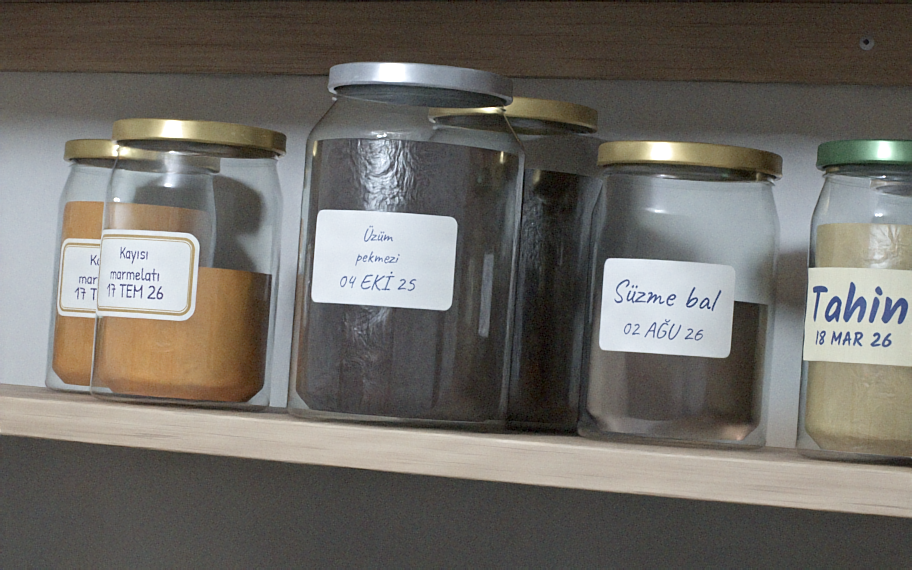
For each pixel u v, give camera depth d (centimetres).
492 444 99.0
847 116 119.1
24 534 137.7
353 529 128.9
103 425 106.9
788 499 93.7
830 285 99.0
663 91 123.2
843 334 98.2
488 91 106.4
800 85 120.2
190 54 133.7
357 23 129.4
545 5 124.9
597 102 124.7
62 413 107.8
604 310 106.3
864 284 97.7
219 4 133.1
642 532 122.1
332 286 105.0
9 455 138.4
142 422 106.1
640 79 123.0
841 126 119.2
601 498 123.2
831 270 99.0
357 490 129.0
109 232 112.7
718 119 121.9
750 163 105.6
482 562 125.7
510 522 125.2
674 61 121.8
